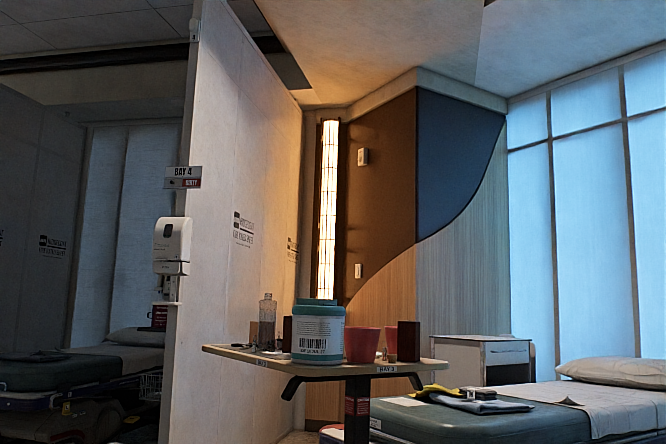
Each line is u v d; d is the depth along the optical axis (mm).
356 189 4552
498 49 3646
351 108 4727
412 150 3914
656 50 3461
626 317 3436
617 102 3658
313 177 4807
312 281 4636
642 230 3416
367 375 1536
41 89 5013
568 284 3816
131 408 3953
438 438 1741
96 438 3198
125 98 4796
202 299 2771
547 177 4069
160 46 4727
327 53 3797
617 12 3127
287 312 4323
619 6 3064
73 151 5206
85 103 4901
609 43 3495
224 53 3052
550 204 4017
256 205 3594
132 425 3583
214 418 2906
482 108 4329
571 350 3734
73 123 5198
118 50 4817
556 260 3918
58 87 4974
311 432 4392
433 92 4040
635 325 3379
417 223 3774
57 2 4215
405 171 3962
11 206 4438
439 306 3793
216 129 2947
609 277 3566
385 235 4099
